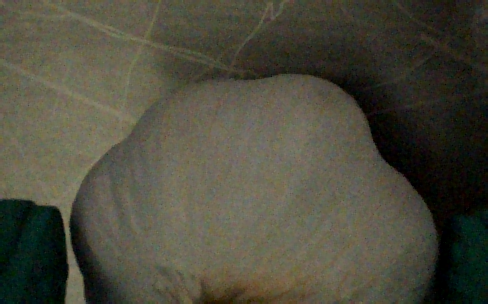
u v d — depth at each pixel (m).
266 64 0.127
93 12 0.131
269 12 0.124
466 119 0.123
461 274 0.104
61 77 0.137
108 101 0.137
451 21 0.117
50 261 0.102
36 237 0.100
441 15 0.117
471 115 0.122
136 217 0.100
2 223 0.102
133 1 0.128
